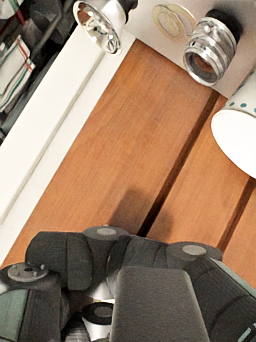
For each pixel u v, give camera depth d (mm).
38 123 532
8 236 511
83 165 502
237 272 443
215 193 473
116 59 566
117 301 60
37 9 2591
